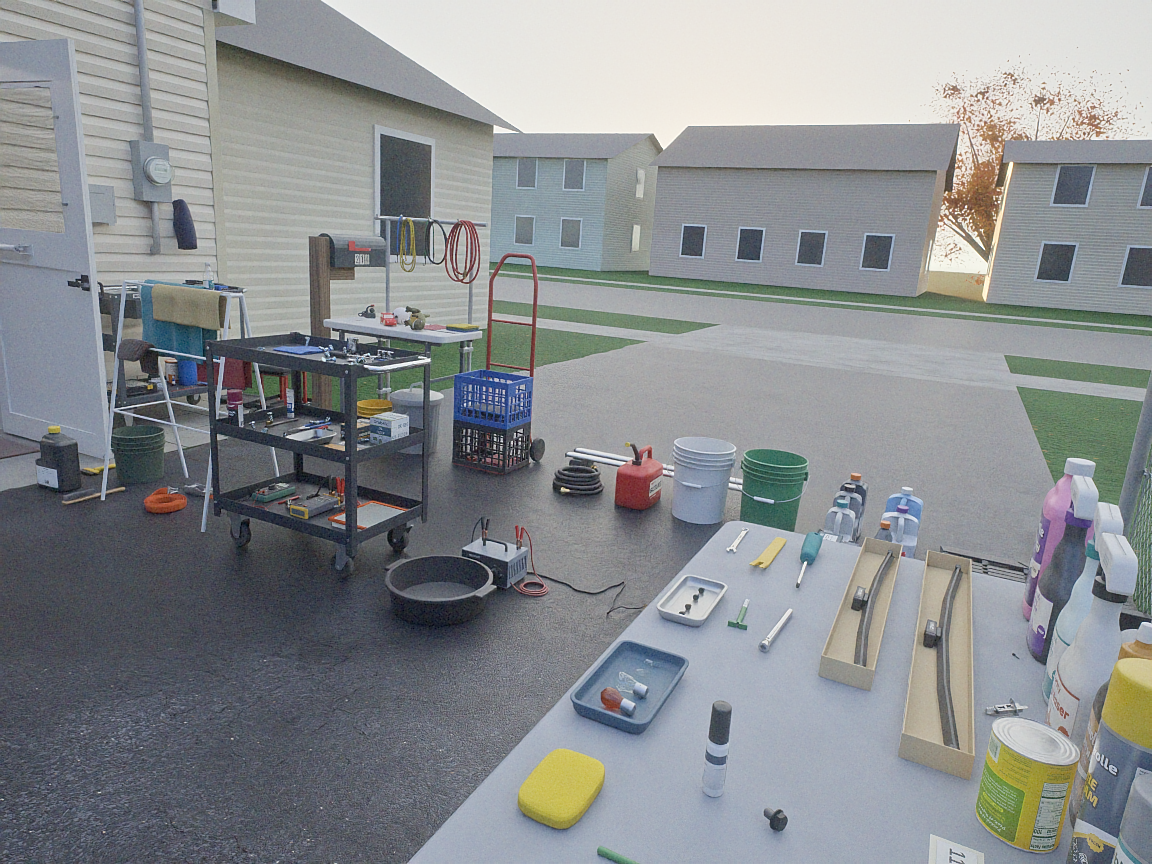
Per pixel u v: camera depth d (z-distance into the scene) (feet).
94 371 12.875
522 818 2.489
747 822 2.540
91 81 14.969
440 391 20.963
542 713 7.044
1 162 13.836
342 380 15.182
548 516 12.039
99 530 10.419
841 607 3.967
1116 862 2.022
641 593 9.596
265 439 9.381
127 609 8.413
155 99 16.115
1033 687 3.490
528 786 2.538
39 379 13.685
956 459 17.349
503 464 13.928
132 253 16.229
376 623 8.442
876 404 23.347
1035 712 3.295
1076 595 3.268
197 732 6.495
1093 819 2.242
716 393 23.389
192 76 16.759
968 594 4.324
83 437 13.362
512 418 14.089
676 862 2.357
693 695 3.232
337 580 9.400
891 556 4.793
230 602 8.700
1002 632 3.992
